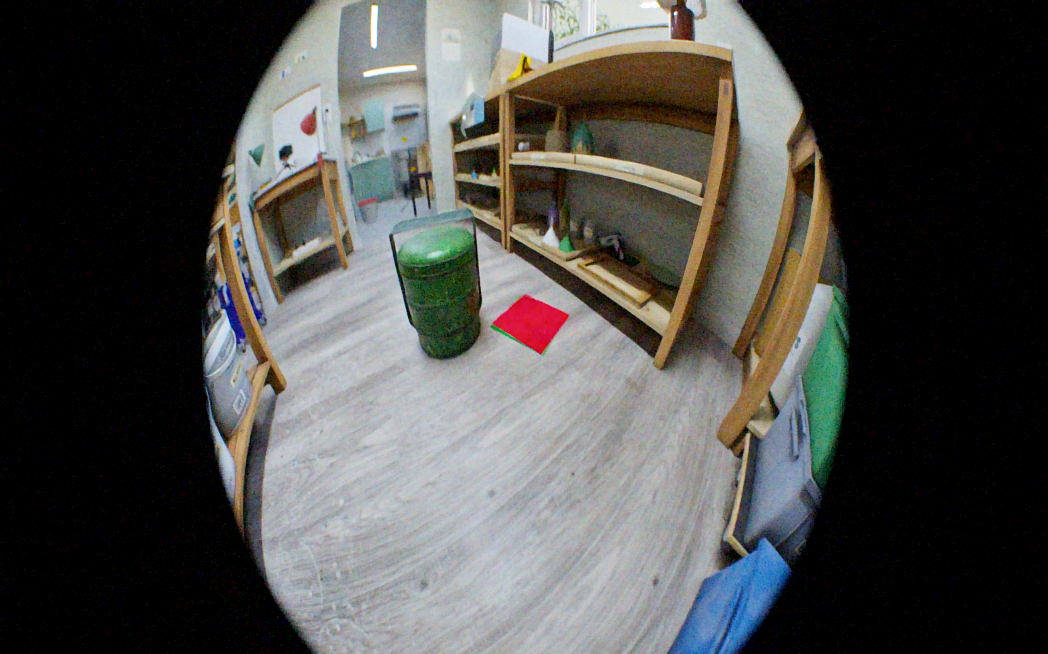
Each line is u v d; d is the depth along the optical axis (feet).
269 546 0.540
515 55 3.125
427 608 0.855
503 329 2.830
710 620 0.468
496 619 0.873
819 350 0.513
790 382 1.047
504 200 4.431
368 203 8.250
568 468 1.600
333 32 2.147
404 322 2.912
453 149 6.268
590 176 4.363
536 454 1.687
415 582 0.952
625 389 2.164
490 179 4.730
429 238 2.142
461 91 5.638
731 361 2.414
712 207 1.390
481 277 3.939
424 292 1.982
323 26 1.738
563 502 1.413
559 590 1.002
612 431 1.823
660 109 2.539
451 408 1.966
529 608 0.929
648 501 1.353
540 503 1.411
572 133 4.356
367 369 2.224
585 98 3.250
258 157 1.676
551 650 0.743
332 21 1.875
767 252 1.833
